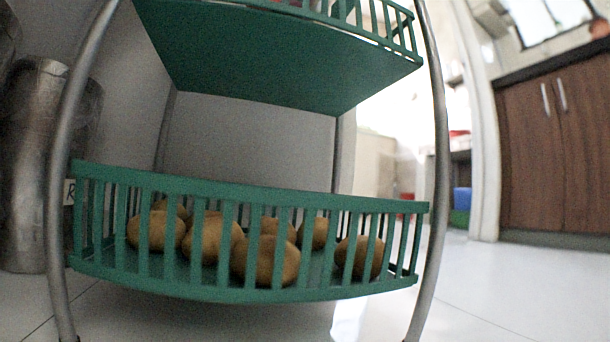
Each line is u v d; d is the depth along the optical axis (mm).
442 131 202
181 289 142
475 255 540
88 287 207
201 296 145
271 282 169
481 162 800
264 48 248
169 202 148
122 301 212
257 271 172
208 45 245
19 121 158
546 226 451
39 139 187
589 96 265
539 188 515
